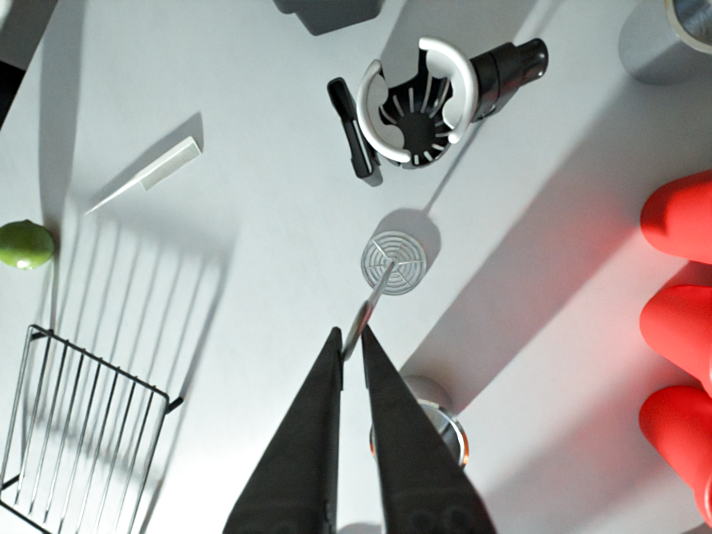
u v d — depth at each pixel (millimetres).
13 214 469
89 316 461
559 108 311
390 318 369
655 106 295
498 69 237
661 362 317
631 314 318
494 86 243
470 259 344
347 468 403
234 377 422
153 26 389
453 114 247
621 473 337
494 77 240
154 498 476
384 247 361
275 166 377
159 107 400
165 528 478
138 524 488
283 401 411
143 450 469
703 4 278
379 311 371
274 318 400
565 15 301
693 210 241
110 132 419
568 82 307
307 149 367
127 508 489
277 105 368
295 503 57
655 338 293
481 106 260
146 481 475
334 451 82
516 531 368
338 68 349
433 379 367
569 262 324
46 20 524
